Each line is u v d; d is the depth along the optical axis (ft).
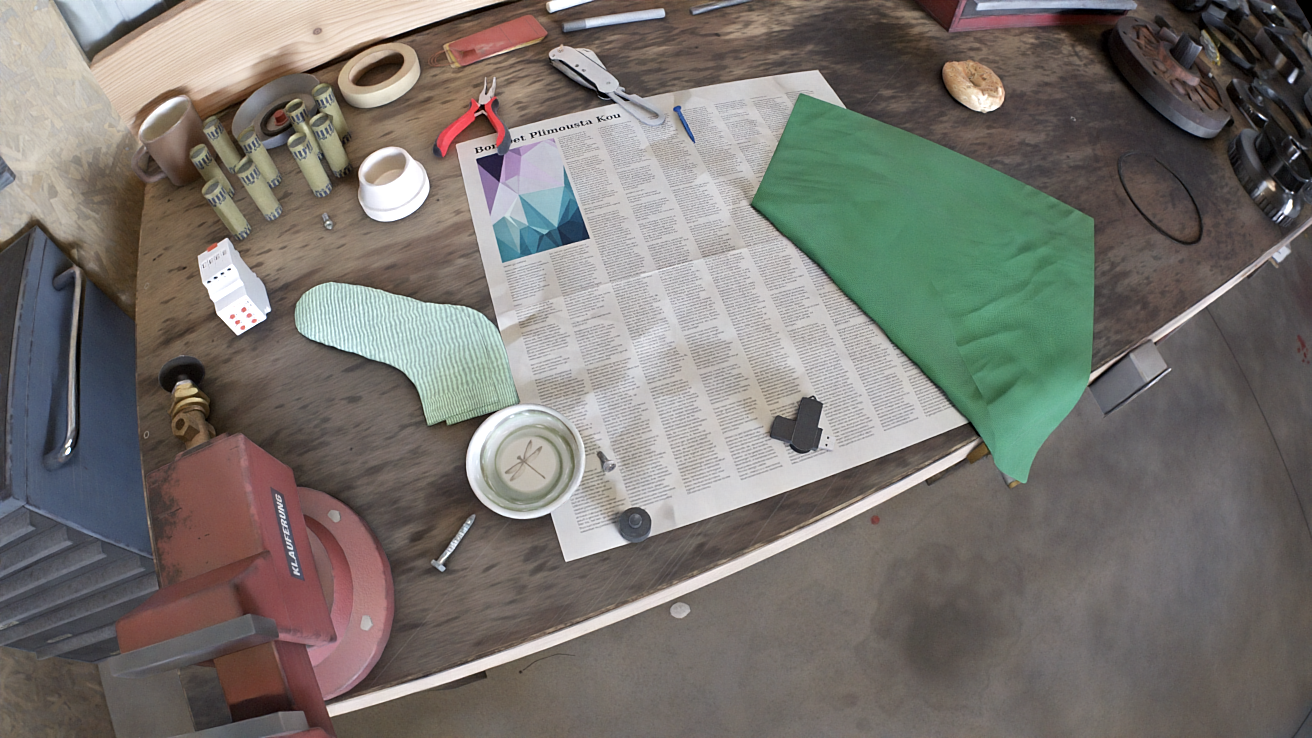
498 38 2.559
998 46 2.676
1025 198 2.253
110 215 2.529
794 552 4.712
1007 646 4.365
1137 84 2.550
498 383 1.919
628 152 2.287
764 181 2.233
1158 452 4.975
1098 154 2.402
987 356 1.972
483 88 2.443
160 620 1.008
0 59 1.452
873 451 1.852
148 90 2.117
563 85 2.441
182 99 2.126
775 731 4.189
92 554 2.214
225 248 1.791
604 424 1.884
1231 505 4.724
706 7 2.635
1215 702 3.942
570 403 1.908
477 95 2.426
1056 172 2.331
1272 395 5.214
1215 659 4.119
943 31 2.688
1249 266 2.247
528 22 2.604
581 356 1.967
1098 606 4.442
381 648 1.604
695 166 2.262
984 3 2.463
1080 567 4.587
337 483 1.806
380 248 2.130
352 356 1.968
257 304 1.895
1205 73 2.482
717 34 2.586
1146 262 2.165
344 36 2.461
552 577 1.714
